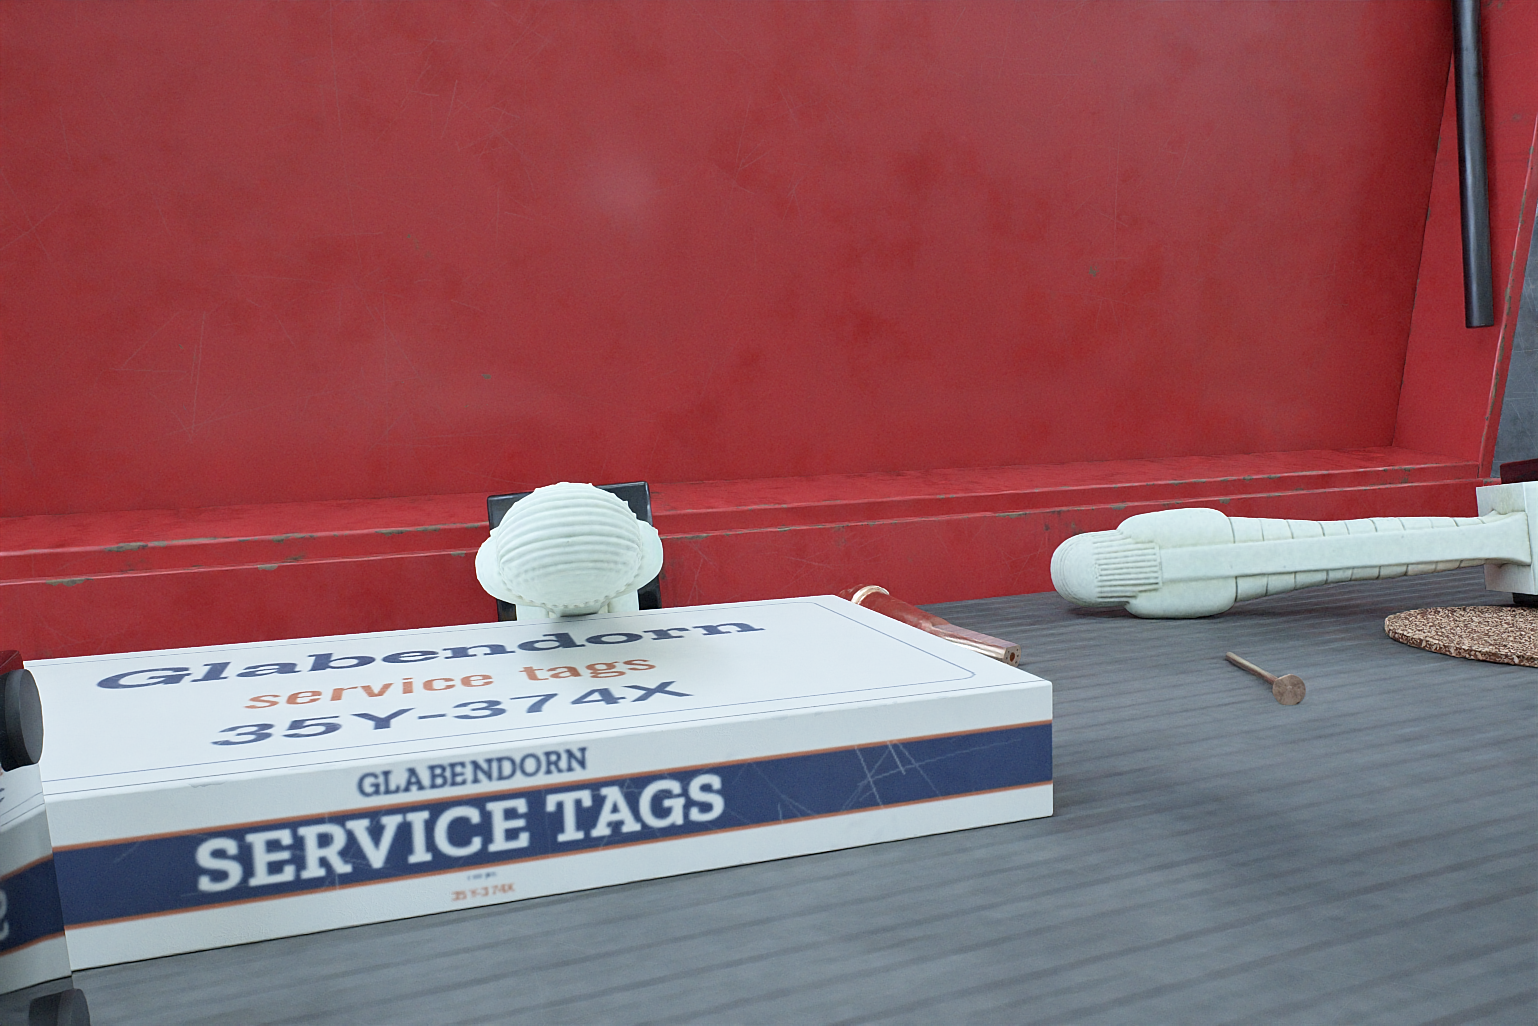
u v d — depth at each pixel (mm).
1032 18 555
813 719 223
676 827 216
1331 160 647
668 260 512
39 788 150
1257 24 607
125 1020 170
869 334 559
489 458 500
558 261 493
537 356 499
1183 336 634
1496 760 272
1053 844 228
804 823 224
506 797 205
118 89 418
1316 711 319
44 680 268
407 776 199
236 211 442
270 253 449
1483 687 340
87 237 425
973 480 560
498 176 476
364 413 476
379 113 453
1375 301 684
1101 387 620
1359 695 335
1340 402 691
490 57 465
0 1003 122
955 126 552
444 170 467
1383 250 677
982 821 237
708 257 519
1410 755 278
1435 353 684
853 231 543
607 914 201
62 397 433
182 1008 173
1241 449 669
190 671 274
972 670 252
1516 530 428
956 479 561
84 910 185
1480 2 645
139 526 424
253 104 436
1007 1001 168
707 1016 166
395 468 486
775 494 513
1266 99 620
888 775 230
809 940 189
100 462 443
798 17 510
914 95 540
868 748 228
